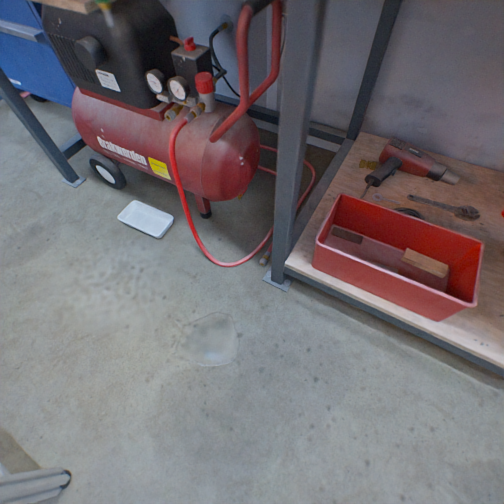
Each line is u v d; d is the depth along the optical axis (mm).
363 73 996
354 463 694
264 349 843
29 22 1020
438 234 719
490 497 652
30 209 1168
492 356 663
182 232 1080
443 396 763
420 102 974
